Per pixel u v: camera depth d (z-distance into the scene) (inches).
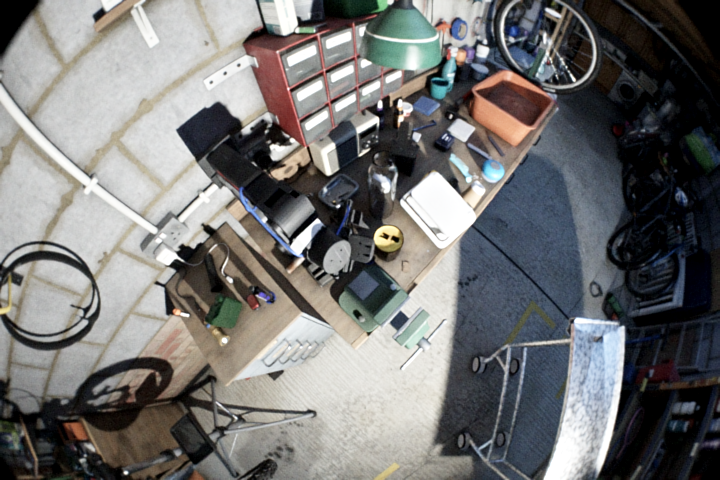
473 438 50.16
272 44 15.02
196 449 28.36
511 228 69.20
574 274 62.94
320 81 19.65
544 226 68.99
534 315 59.99
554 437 46.50
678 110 37.47
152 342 33.55
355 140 31.64
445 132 35.96
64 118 7.40
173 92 14.92
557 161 78.51
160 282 28.46
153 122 15.36
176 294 28.73
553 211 70.75
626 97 89.28
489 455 39.77
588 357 23.74
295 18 14.37
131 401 35.84
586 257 64.51
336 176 33.77
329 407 55.43
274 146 28.70
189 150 20.68
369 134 32.66
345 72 20.70
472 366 56.57
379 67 23.71
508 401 52.71
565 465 18.51
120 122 12.55
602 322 24.95
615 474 22.02
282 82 17.63
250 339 26.59
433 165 34.90
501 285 63.58
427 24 11.24
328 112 24.27
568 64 114.67
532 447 46.63
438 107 39.67
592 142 83.83
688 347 23.82
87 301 18.35
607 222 68.54
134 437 31.22
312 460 50.35
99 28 3.92
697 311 23.70
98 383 24.63
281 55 19.85
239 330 26.97
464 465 47.52
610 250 63.04
